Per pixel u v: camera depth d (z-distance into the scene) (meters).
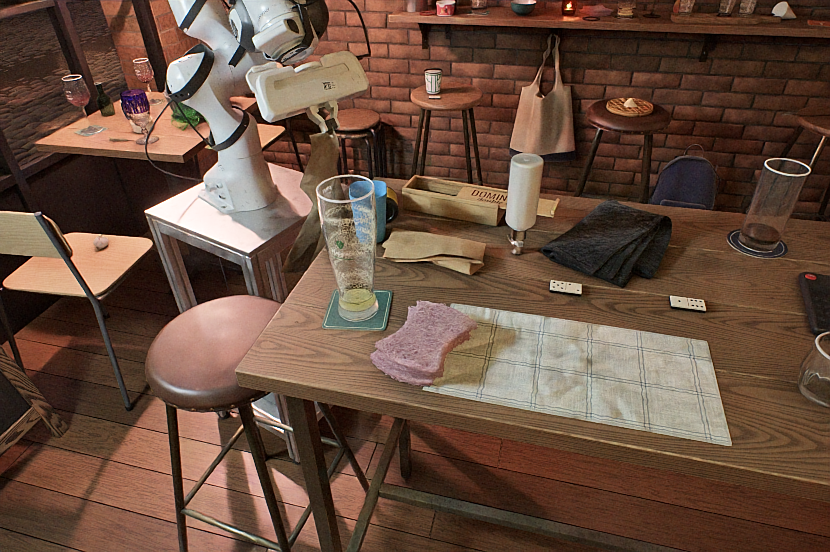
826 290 0.823
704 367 0.721
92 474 1.750
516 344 0.763
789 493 0.604
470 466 1.748
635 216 0.972
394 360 0.697
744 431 0.639
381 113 3.116
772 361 0.729
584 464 1.747
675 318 0.803
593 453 0.648
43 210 2.355
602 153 2.923
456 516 1.612
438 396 0.691
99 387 2.053
